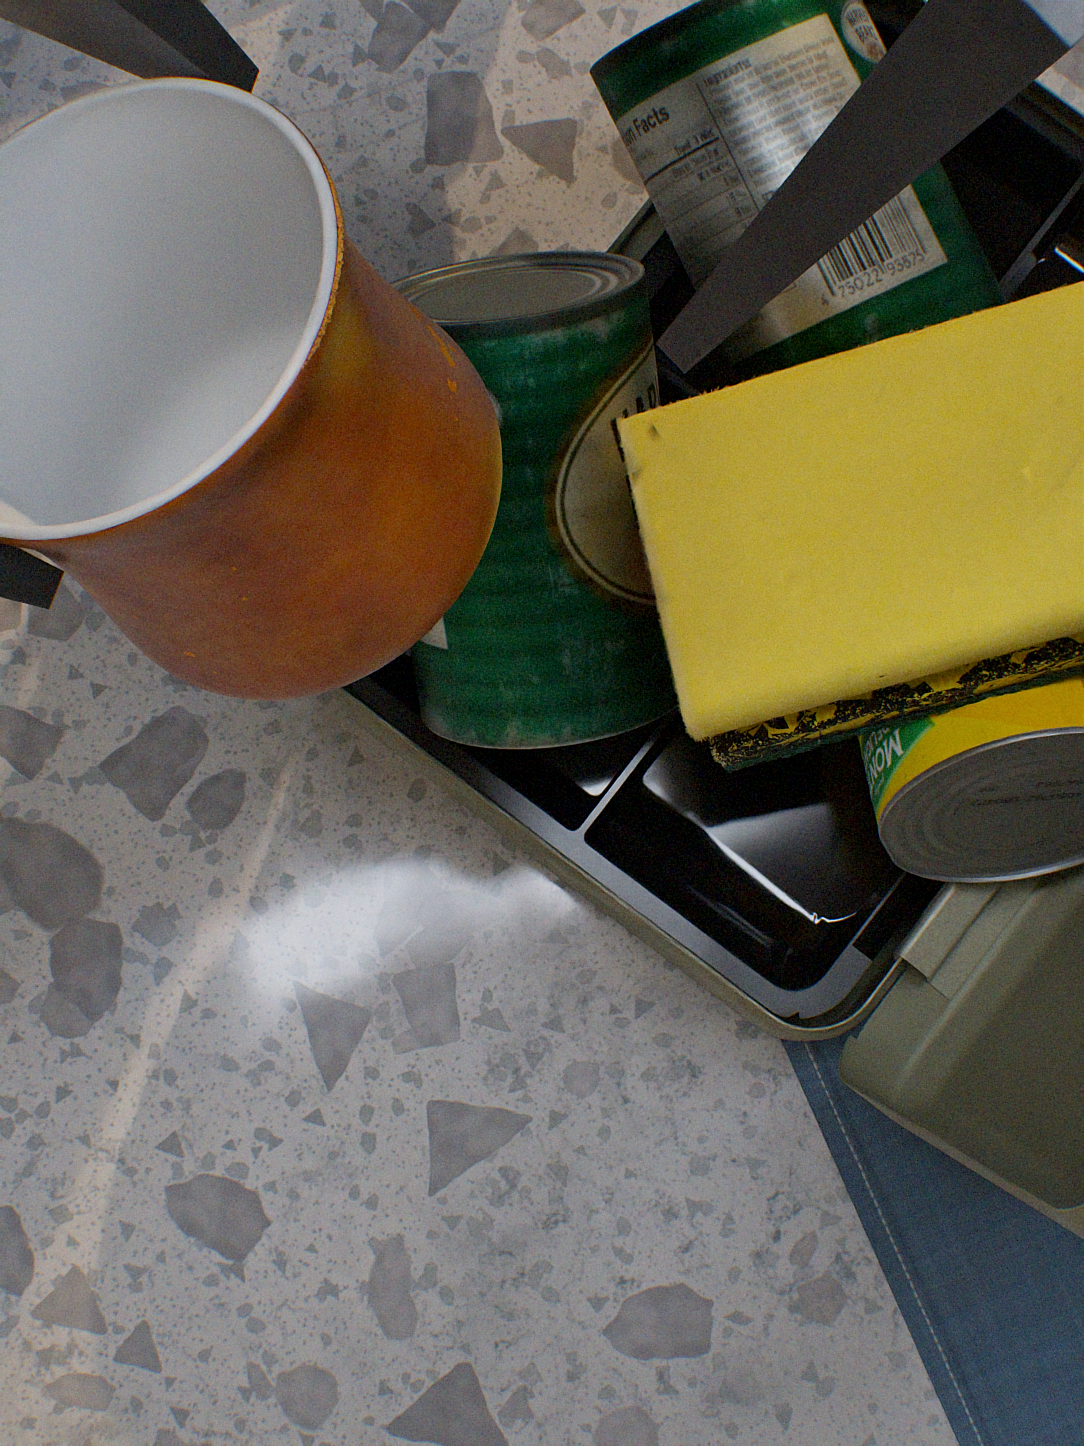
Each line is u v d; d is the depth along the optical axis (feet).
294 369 1.468
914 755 2.410
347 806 2.833
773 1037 2.805
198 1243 2.788
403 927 2.820
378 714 2.831
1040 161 2.745
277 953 2.818
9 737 2.844
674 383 2.705
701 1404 2.767
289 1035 2.810
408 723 2.672
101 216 1.645
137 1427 2.769
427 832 2.830
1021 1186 2.340
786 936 2.710
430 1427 2.767
